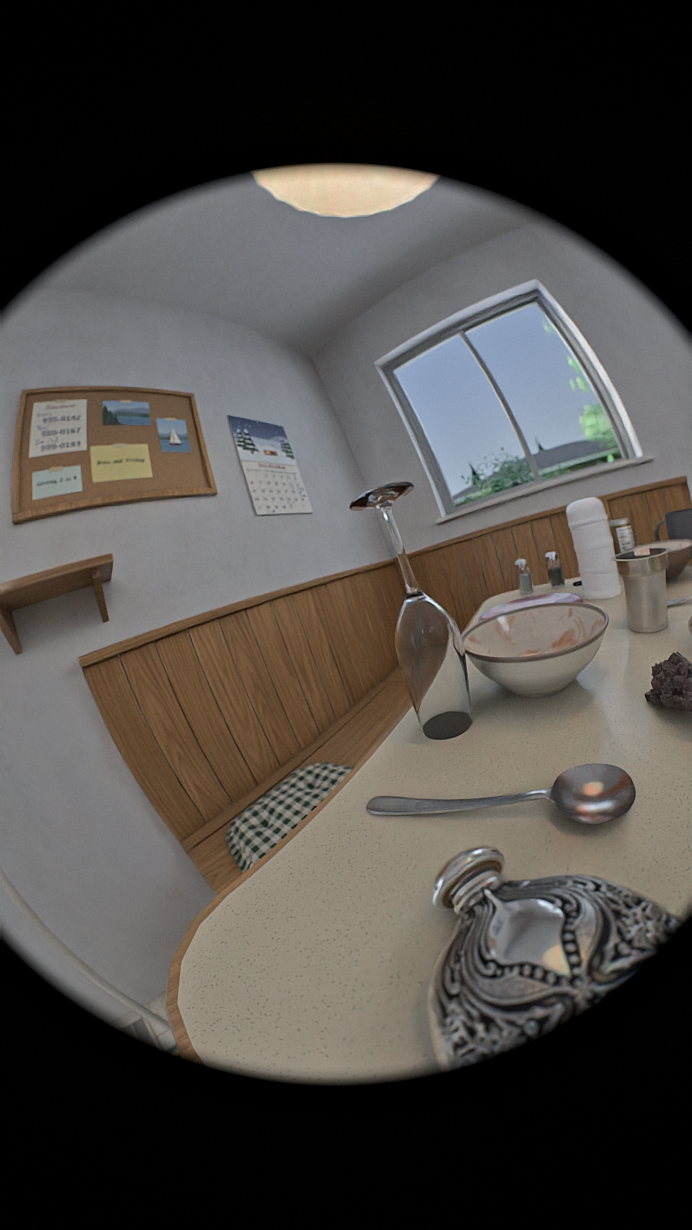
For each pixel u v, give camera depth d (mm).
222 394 791
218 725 646
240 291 664
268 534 884
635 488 604
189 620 624
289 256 531
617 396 515
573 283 331
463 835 121
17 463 309
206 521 721
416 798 160
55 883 243
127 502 550
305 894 111
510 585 1100
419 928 76
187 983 52
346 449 1345
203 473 713
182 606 644
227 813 587
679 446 409
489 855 78
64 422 389
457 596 1283
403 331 927
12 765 275
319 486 1121
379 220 367
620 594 328
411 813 149
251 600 767
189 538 677
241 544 802
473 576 1201
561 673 171
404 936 74
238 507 808
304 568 983
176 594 636
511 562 1066
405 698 948
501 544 1071
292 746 800
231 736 666
